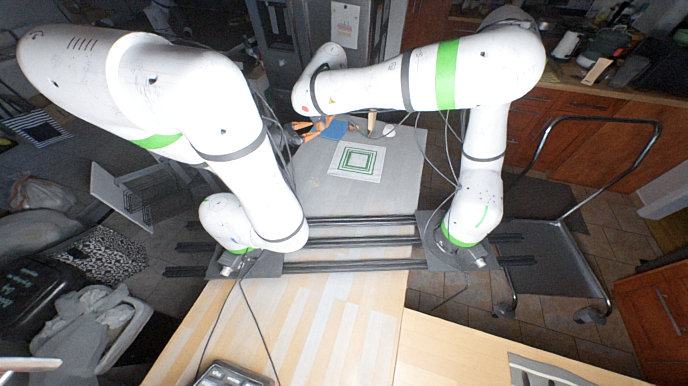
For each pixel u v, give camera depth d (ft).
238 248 2.219
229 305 2.317
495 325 4.872
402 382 1.960
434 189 7.224
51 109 8.531
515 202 6.918
